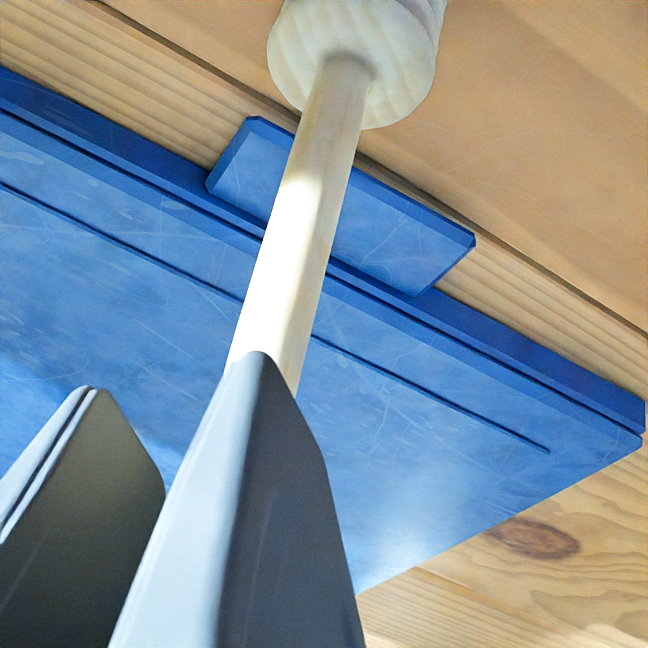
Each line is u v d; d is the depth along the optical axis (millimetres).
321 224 91
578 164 147
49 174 153
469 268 171
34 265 172
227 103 151
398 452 200
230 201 159
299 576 64
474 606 294
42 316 185
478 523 221
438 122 146
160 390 199
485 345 175
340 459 207
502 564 266
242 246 160
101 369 197
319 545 68
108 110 157
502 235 163
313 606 65
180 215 156
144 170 156
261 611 57
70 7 141
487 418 185
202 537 54
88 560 70
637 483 218
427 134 148
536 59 133
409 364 176
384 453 201
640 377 186
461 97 141
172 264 166
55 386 206
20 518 65
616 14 124
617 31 126
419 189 163
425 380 179
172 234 160
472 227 166
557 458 192
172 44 147
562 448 189
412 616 310
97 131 155
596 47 129
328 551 69
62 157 150
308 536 66
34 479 68
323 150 96
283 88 114
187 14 138
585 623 290
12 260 172
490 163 150
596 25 126
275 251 88
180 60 147
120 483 76
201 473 60
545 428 184
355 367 178
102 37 144
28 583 64
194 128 157
